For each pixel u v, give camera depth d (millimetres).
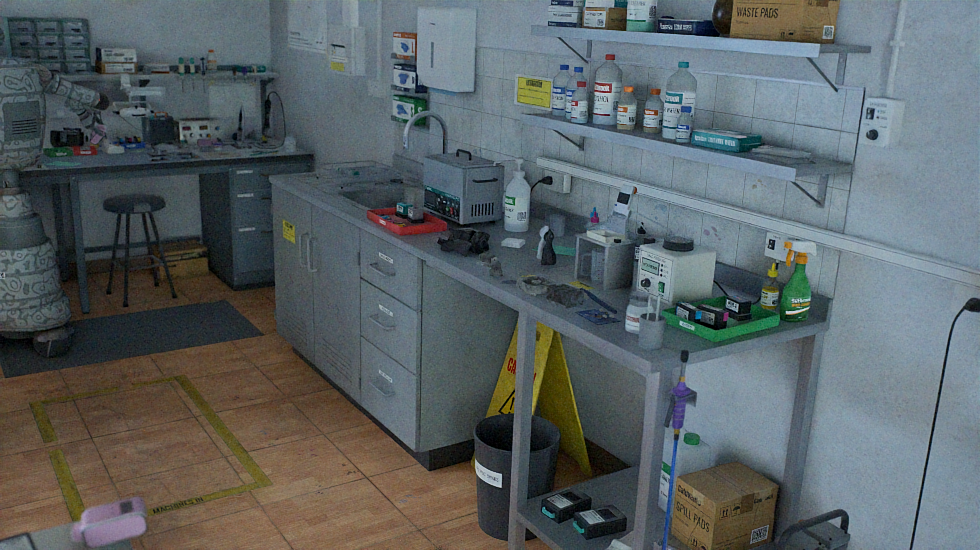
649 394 2229
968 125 2114
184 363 4318
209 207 5564
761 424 2763
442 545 2945
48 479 3256
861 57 2323
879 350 2387
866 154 2346
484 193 3392
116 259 5213
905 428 2352
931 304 2248
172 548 2878
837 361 2502
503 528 2970
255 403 3922
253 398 3970
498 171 3400
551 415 3484
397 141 4517
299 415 3824
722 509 2555
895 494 2402
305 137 5546
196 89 5667
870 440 2445
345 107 5002
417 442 3315
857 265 2410
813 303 2520
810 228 2482
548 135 3465
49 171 4621
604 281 2659
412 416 3301
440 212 3491
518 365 2709
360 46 4668
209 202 5550
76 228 4785
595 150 3243
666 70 2898
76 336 4596
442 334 3249
